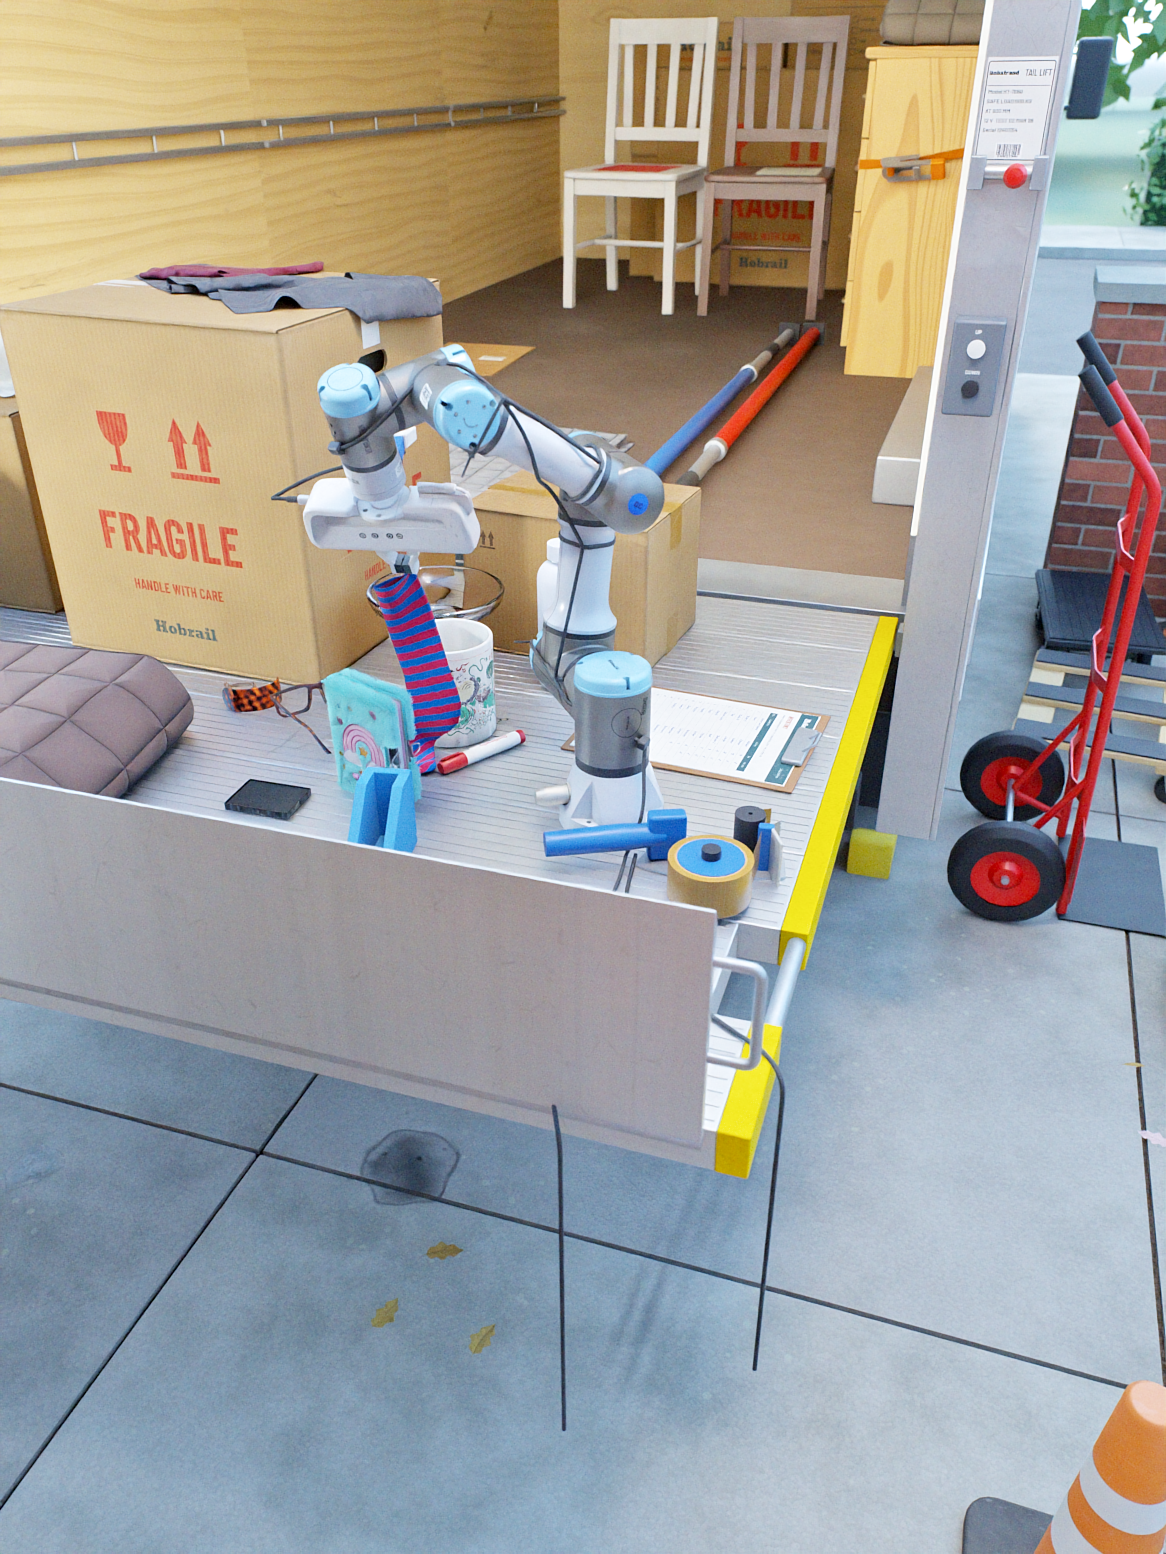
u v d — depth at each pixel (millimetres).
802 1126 2281
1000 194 1690
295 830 1511
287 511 1718
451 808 1554
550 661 1518
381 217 4213
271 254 3634
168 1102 2338
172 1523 1672
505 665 1926
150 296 1803
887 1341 1902
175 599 1866
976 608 2221
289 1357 1880
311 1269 2015
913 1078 2388
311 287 1760
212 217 3348
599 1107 1092
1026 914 2771
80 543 1883
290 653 1835
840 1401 1818
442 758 1619
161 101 3092
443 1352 1886
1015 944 2750
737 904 1339
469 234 4895
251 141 3463
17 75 2657
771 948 1354
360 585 1897
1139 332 3951
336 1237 2069
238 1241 2063
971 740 3574
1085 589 4147
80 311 1698
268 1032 1183
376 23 3997
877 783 2908
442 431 1217
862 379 3632
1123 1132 2270
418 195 4442
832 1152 2227
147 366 1690
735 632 2036
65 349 1726
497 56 4892
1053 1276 2003
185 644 1902
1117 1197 2142
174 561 1832
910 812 2176
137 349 1683
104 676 1616
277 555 1760
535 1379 1847
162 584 1862
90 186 2904
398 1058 1144
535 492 1927
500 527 1866
